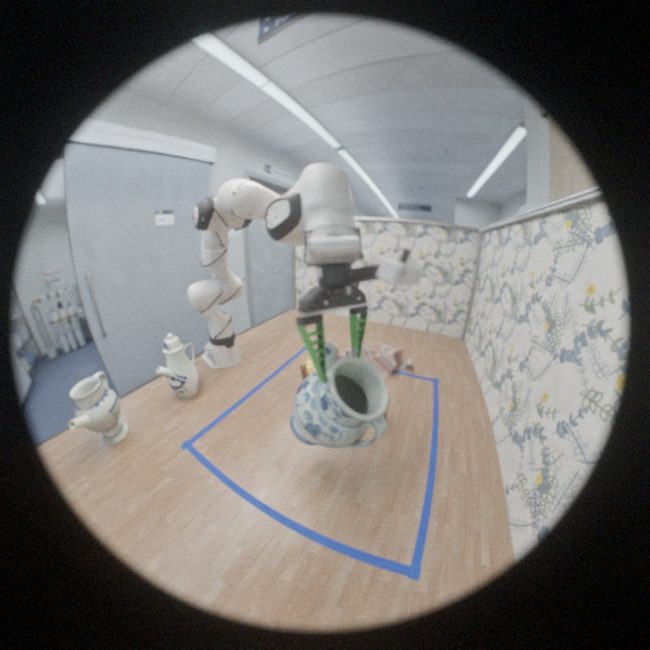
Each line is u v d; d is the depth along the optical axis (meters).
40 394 1.014
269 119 1.233
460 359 0.893
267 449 0.479
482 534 0.200
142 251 0.993
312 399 0.322
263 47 0.471
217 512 0.287
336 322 1.374
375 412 0.301
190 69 0.502
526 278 0.422
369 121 1.261
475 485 0.313
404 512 0.298
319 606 0.136
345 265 0.301
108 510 0.196
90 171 0.513
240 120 1.177
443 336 1.160
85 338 2.357
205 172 1.220
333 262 0.294
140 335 1.089
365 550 0.230
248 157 1.607
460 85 0.583
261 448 0.480
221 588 0.145
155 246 1.073
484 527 0.212
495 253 0.684
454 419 0.542
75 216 0.533
